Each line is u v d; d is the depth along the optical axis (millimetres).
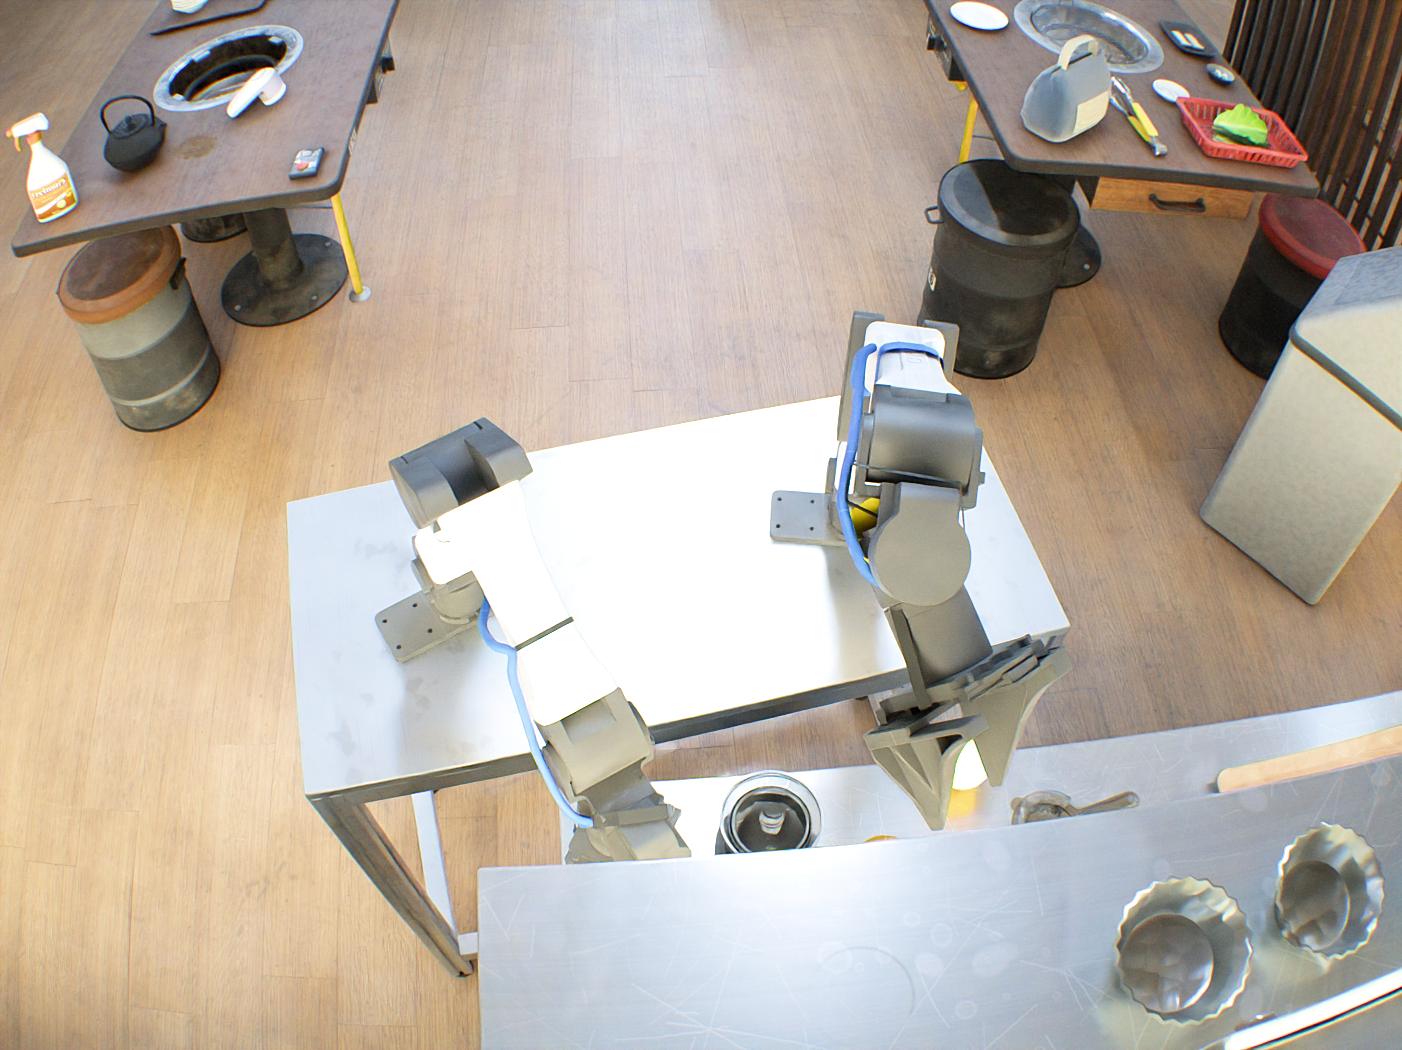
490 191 3065
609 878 526
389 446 2512
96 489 2427
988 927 514
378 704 1191
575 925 512
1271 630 2278
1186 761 1180
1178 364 2743
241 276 2840
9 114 3587
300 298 2782
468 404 2589
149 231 2308
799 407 1451
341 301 2795
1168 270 2966
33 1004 1691
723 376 2655
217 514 2392
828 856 535
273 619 2240
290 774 2040
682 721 1198
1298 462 2110
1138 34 2435
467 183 3088
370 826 1258
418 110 3326
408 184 3089
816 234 2973
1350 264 1985
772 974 500
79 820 1943
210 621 2230
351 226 2977
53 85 3682
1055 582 2340
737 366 2675
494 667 1222
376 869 1343
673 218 2997
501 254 2901
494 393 2610
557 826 2007
